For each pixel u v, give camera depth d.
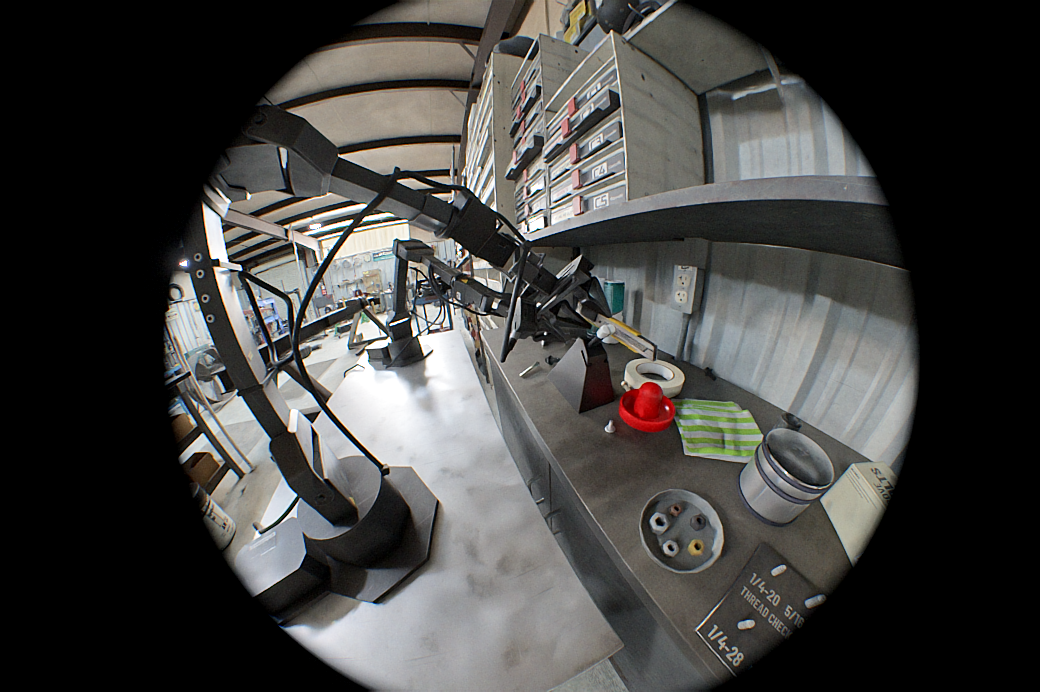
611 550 0.155
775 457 0.131
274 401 0.104
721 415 0.284
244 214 1.791
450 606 0.124
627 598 0.166
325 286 5.808
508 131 0.554
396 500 0.197
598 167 0.288
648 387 0.301
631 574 0.127
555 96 0.300
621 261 0.670
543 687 0.059
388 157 2.869
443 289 2.998
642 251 0.548
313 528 0.112
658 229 0.318
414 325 4.533
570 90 0.278
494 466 0.307
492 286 0.952
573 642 0.097
